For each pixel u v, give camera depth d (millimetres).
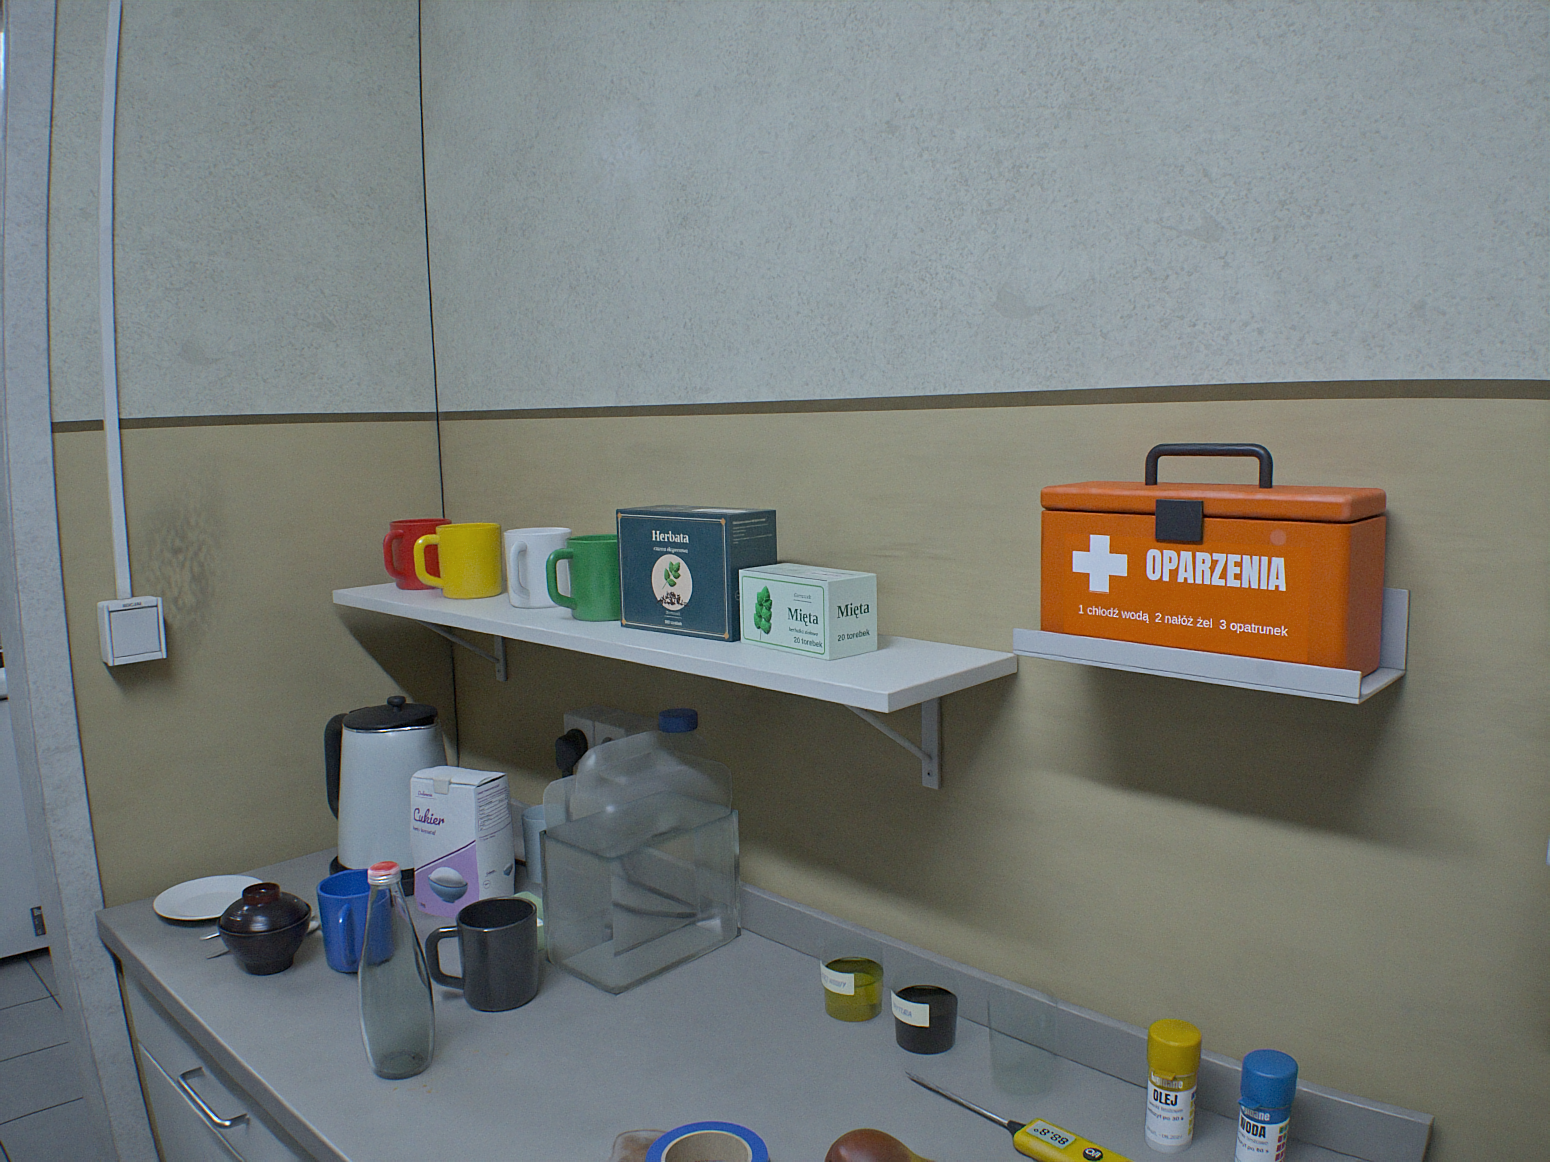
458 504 1719
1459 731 823
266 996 1194
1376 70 805
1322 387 865
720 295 1293
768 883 1347
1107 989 1051
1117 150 955
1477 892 822
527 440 1580
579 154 1434
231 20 1448
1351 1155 877
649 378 1392
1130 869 1022
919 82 1081
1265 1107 845
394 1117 980
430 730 1472
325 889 1279
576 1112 991
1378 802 869
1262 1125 849
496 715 1712
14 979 2983
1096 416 995
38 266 1298
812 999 1181
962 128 1055
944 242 1082
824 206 1176
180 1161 1392
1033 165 1010
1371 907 880
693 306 1325
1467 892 827
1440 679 829
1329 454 867
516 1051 1092
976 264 1061
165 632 1467
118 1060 1424
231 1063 1082
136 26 1353
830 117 1158
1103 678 1019
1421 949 855
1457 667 820
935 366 1104
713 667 1070
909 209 1105
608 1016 1155
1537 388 761
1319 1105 894
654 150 1340
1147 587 869
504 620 1313
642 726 1437
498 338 1599
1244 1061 864
